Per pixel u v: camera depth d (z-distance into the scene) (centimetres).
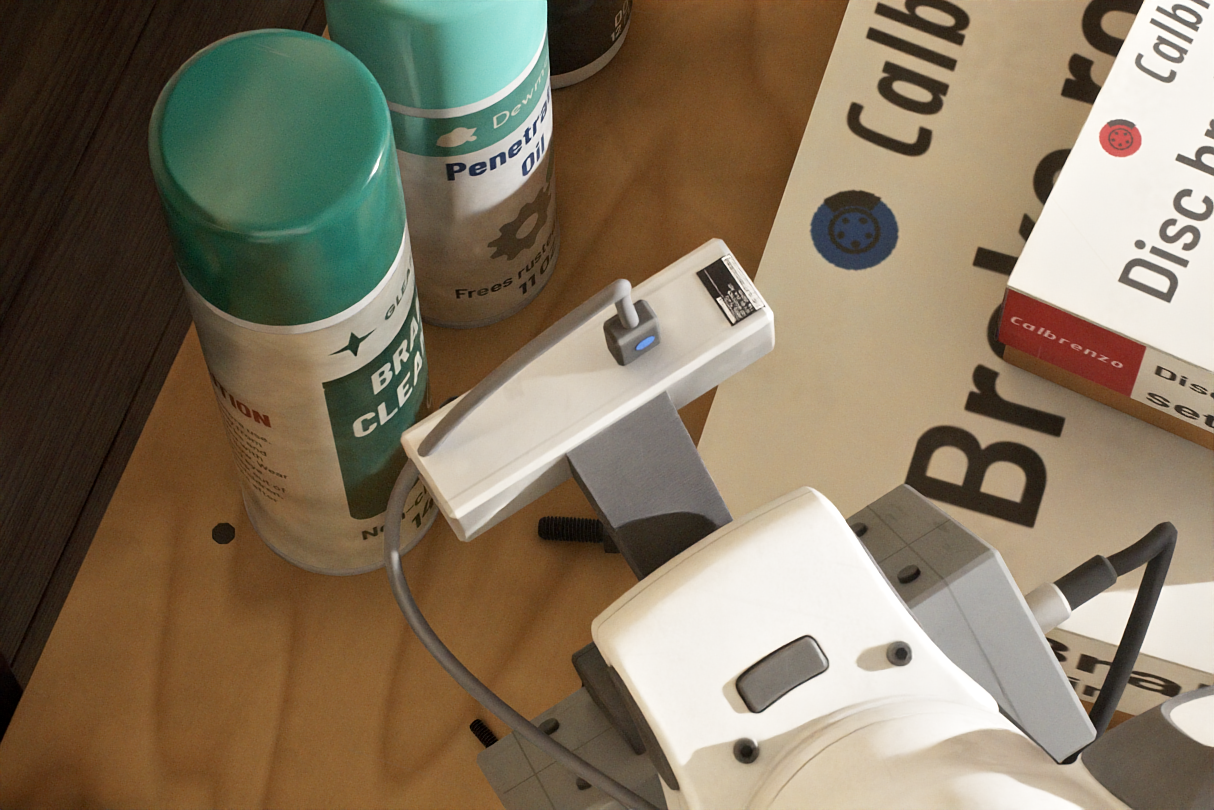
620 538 79.3
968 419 101.0
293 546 106.4
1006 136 104.8
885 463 100.4
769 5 116.1
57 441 134.9
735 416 101.1
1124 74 99.1
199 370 110.8
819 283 102.9
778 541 77.1
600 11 111.1
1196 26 99.8
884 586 77.4
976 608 84.0
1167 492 99.9
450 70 95.7
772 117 114.3
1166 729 72.4
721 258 79.1
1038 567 99.0
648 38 115.6
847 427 100.9
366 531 104.9
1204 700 74.0
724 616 76.8
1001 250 103.2
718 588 76.9
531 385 78.6
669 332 78.7
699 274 79.0
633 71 115.1
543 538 107.7
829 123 105.1
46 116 121.5
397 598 80.7
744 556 77.0
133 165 133.1
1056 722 85.3
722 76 115.0
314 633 107.0
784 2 116.1
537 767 86.3
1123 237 97.0
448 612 107.2
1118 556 86.0
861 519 89.5
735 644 76.9
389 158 87.5
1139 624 86.6
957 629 84.0
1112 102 98.8
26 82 118.4
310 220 86.2
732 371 80.5
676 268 79.2
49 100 121.3
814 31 115.6
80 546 142.6
